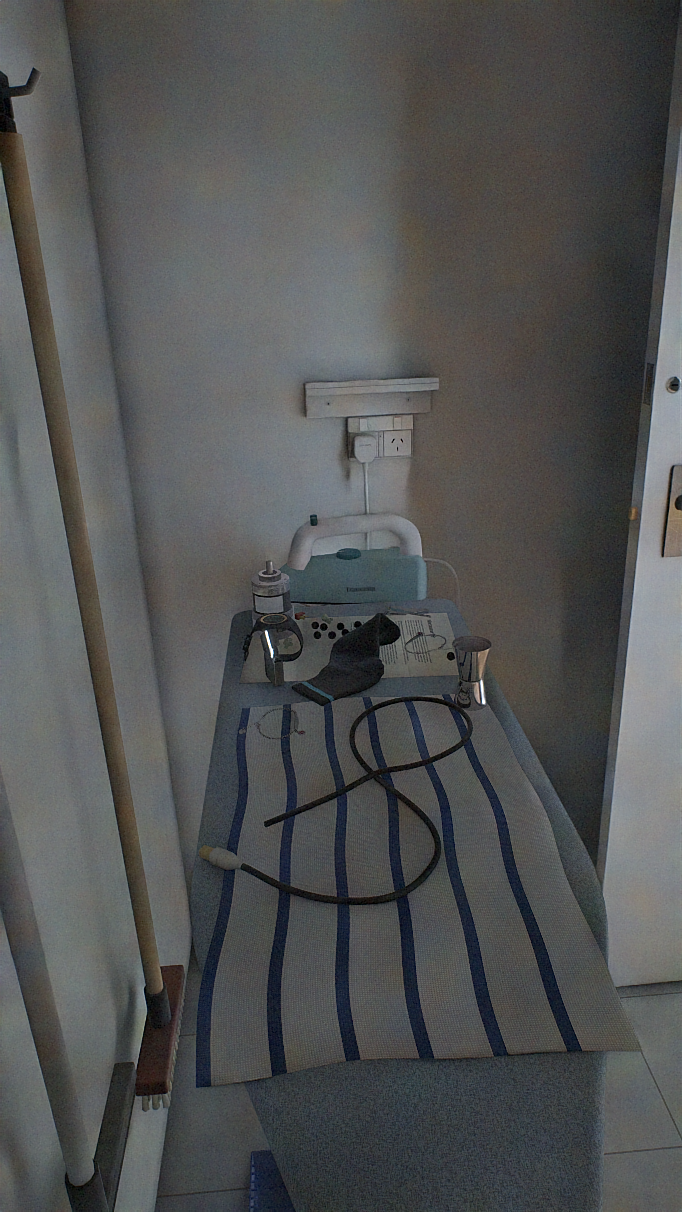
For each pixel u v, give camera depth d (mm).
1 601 791
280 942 636
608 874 1529
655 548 1290
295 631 1088
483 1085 519
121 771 991
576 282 1367
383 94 1247
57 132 1100
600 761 1729
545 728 1689
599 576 1570
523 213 1322
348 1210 453
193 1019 1615
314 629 1207
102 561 1204
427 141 1274
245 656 1105
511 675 1637
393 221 1313
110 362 1341
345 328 1369
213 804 811
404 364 1398
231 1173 1333
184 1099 1457
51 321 804
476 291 1362
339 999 584
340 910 667
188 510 1467
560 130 1281
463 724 933
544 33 1231
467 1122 497
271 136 1257
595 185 1314
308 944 634
